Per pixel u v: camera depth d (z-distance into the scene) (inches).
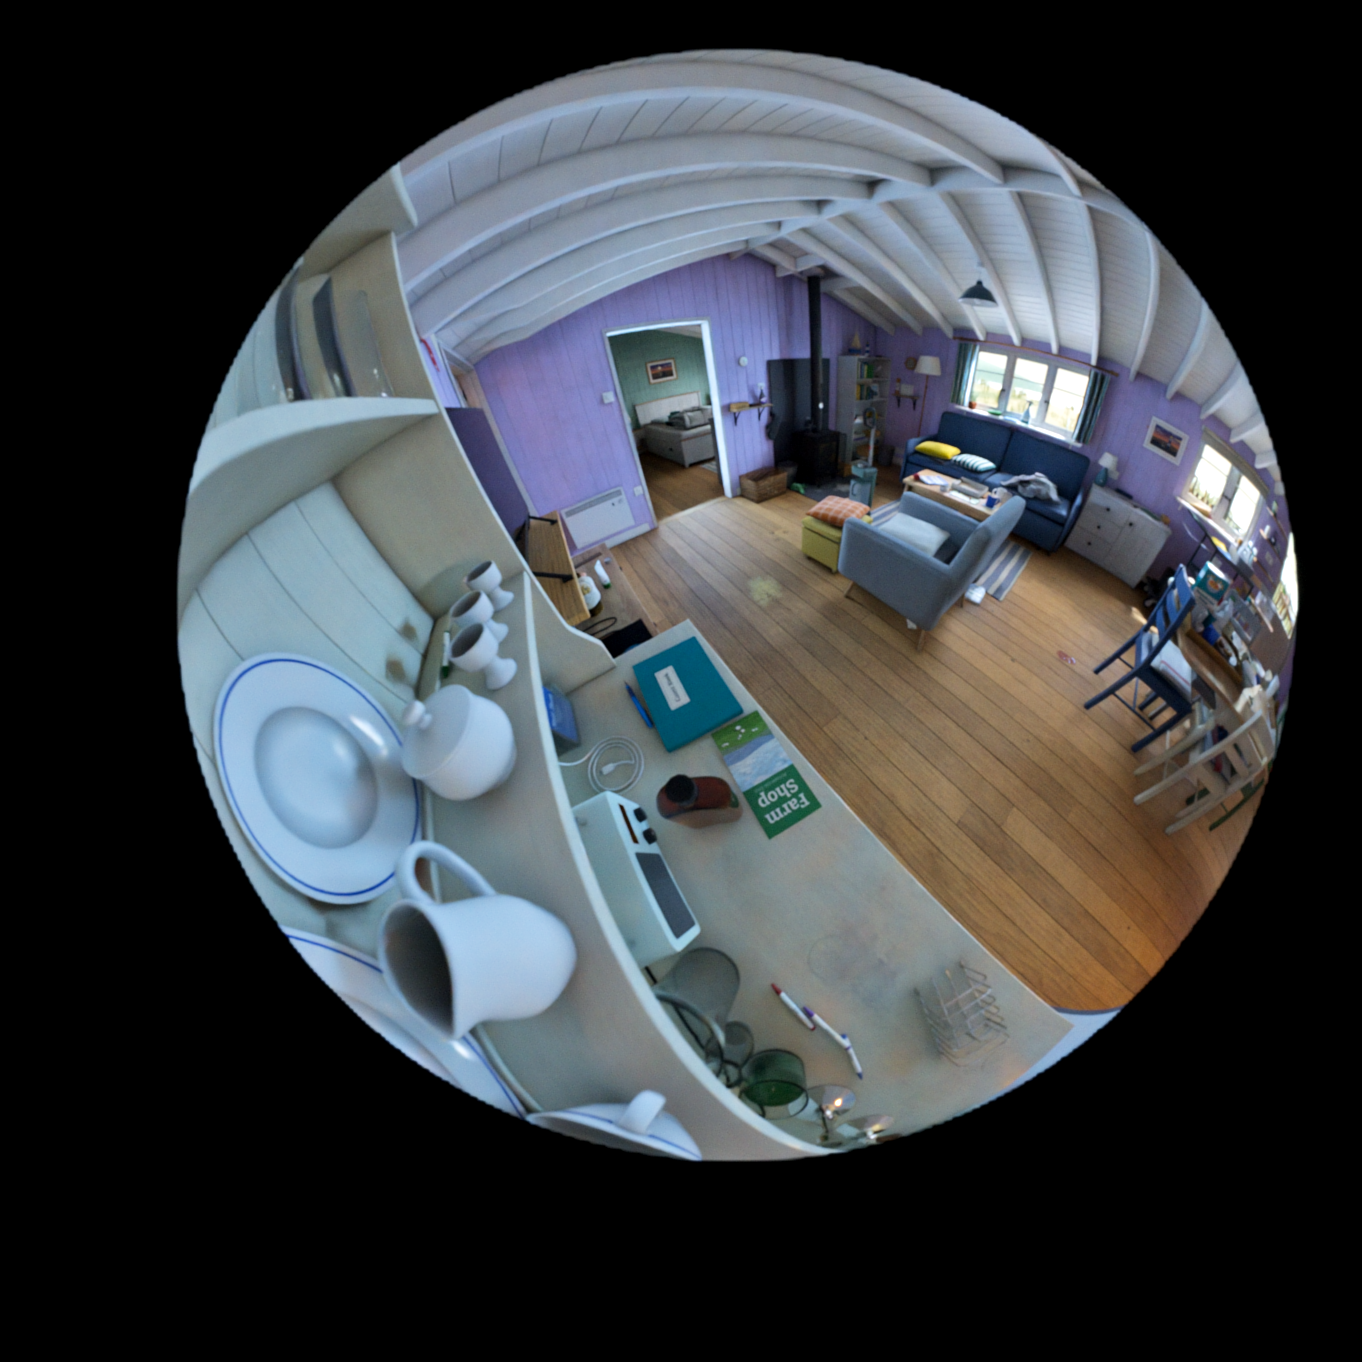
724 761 18.94
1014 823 32.95
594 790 17.82
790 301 87.96
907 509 71.13
